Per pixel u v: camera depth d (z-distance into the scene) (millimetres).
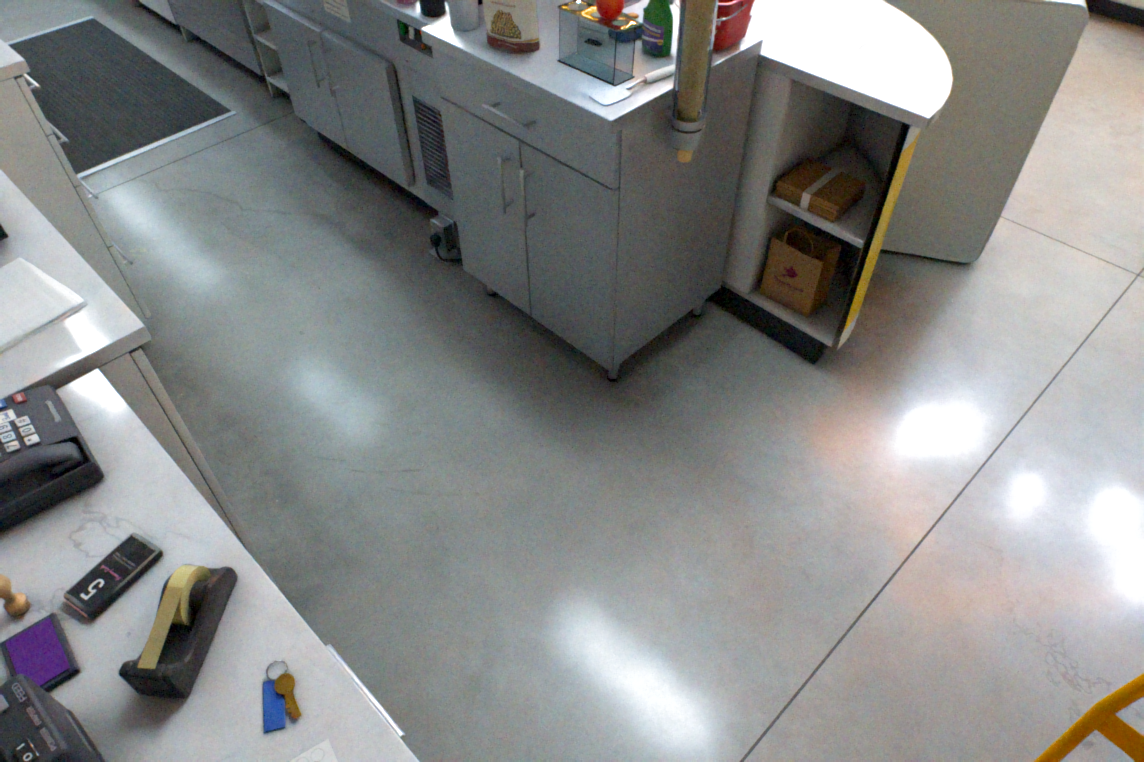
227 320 2612
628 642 1842
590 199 1912
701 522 2059
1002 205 2547
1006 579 1936
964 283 2680
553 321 2347
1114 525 2034
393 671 1804
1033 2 2127
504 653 1829
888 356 2453
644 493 2123
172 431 1395
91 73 3808
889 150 2198
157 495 1049
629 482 2148
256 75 3776
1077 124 3360
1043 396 2333
